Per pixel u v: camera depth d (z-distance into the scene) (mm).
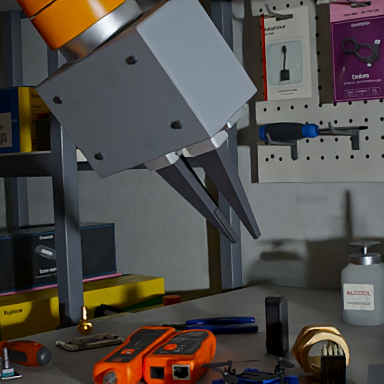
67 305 1053
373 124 1117
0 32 1750
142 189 1470
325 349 682
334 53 1115
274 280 1277
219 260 1354
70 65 582
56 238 1059
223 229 643
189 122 546
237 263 1296
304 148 1199
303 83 1154
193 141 556
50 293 1281
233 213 1288
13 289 1312
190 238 1396
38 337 948
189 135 554
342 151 1154
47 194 1664
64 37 555
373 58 1063
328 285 1208
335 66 1114
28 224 1692
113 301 1330
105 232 1472
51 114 1051
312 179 1193
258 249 1296
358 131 1131
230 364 660
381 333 896
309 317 1006
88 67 569
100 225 1463
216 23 1277
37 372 786
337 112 1156
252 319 980
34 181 1693
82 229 1429
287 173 1223
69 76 587
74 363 819
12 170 1120
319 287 1220
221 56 562
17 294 1281
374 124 1116
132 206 1490
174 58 534
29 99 1152
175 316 1050
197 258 1387
